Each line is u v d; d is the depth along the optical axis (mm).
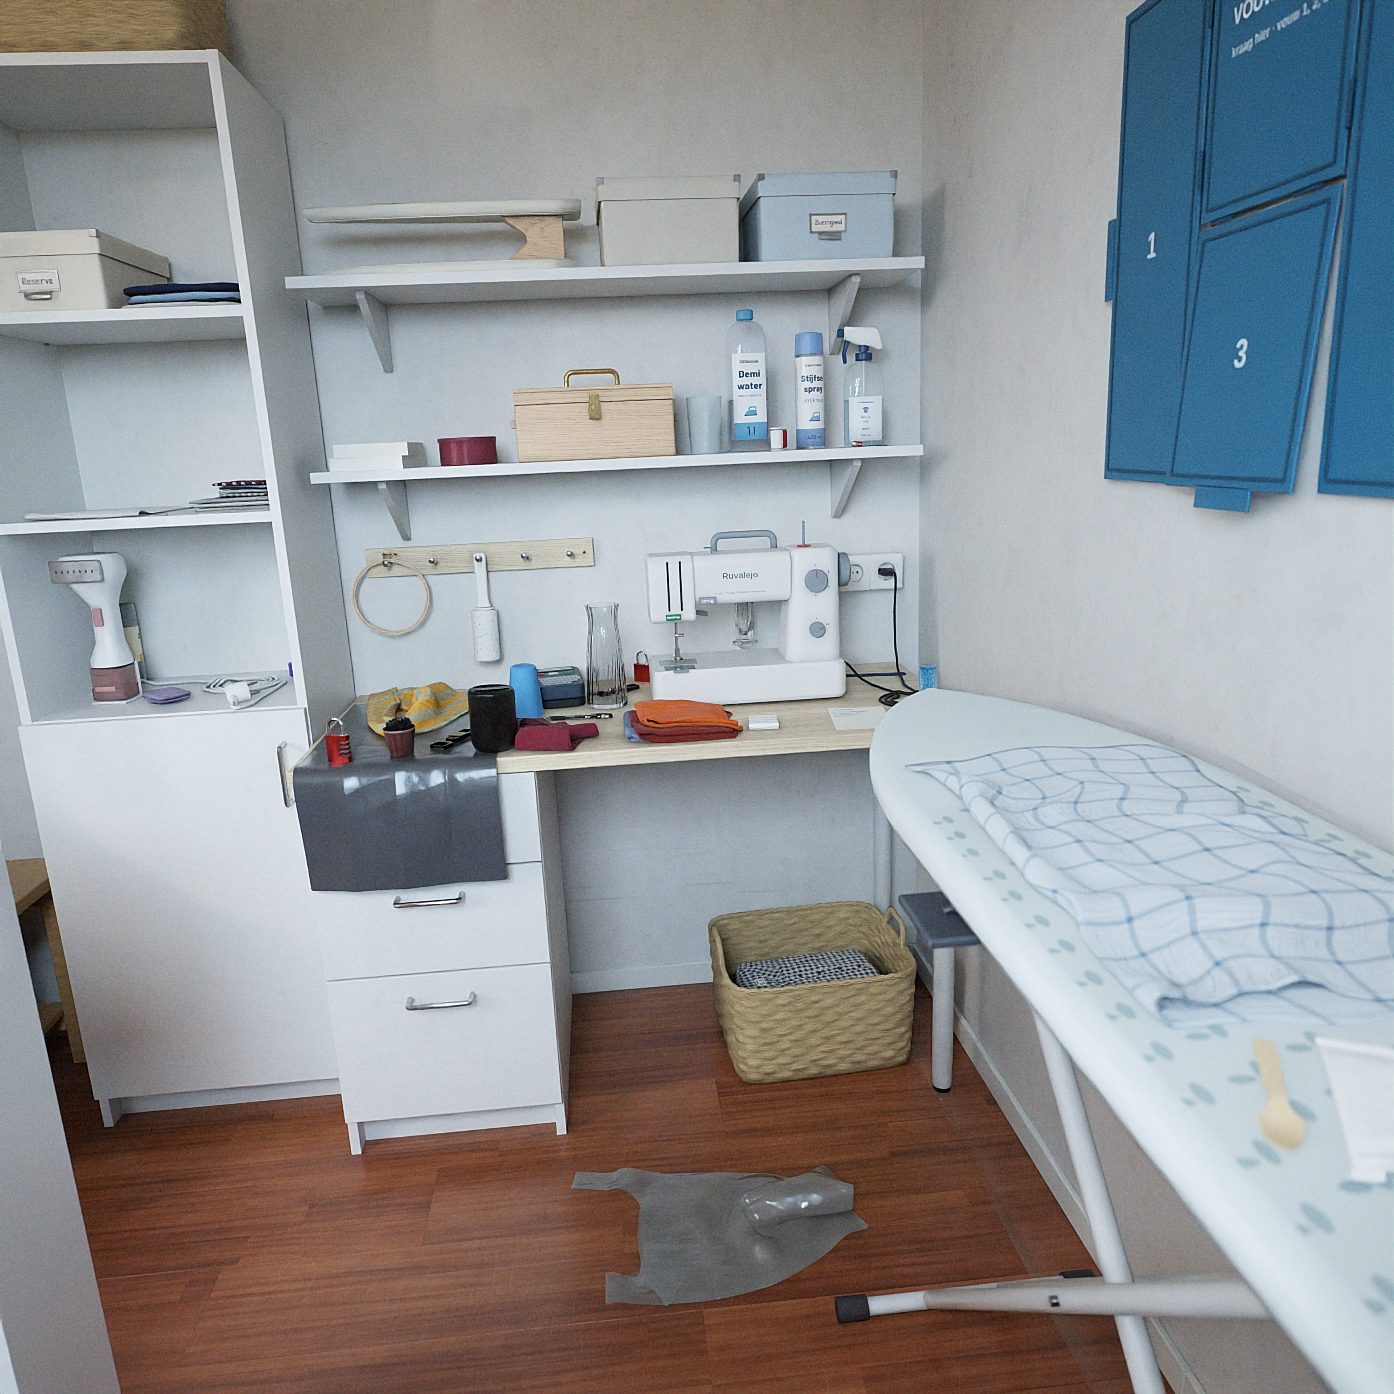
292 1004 2028
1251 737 1160
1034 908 819
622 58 2046
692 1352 1501
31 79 1699
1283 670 1097
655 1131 1986
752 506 2274
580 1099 2093
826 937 2422
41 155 1971
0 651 2201
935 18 2007
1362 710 986
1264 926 750
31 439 1935
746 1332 1530
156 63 1655
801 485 2273
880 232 1944
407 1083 1913
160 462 2118
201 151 1994
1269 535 1106
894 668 2310
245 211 1741
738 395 2073
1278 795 1119
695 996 2461
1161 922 777
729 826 2444
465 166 2065
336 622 2157
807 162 2121
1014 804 1034
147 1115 2105
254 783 1919
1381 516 946
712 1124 1998
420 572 2226
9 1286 1017
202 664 2220
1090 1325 1515
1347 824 1016
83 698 2049
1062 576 1611
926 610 2304
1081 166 1465
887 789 1113
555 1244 1715
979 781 1046
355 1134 1948
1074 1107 1123
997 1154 1880
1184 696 1290
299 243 2070
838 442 2259
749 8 2046
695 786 2413
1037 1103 1849
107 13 1674
